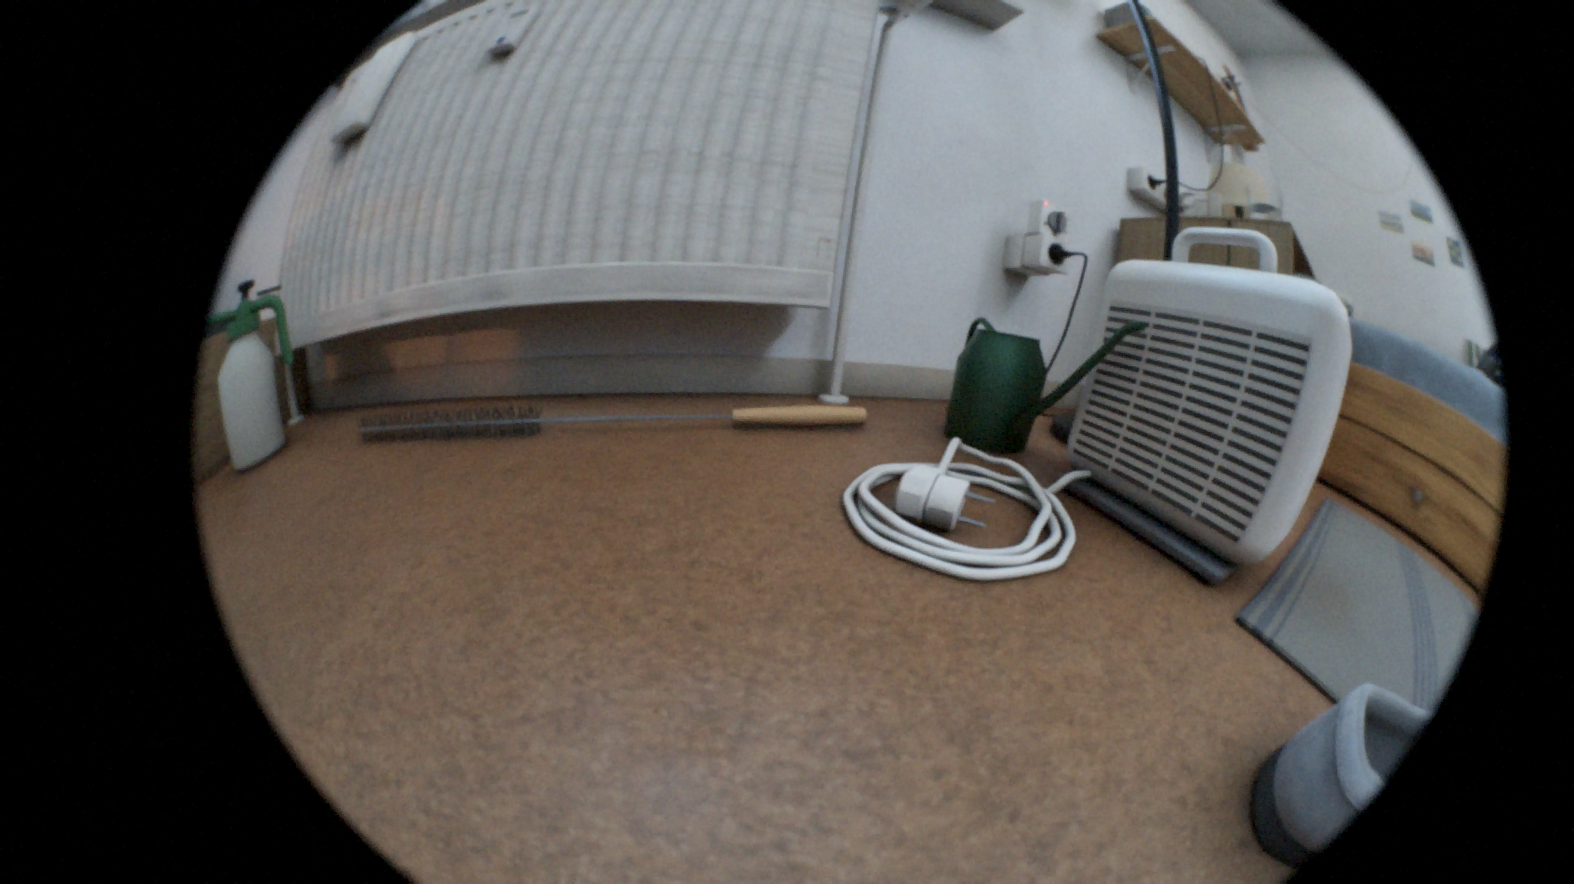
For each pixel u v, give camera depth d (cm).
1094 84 44.4
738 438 36.9
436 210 20.9
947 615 16.8
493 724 6.8
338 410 27.8
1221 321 17.4
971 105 43.9
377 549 11.3
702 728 9.7
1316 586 15.0
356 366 29.4
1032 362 37.3
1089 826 5.7
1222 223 37.7
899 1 23.3
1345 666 6.7
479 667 8.7
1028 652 14.4
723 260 36.1
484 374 40.6
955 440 32.3
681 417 36.7
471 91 13.9
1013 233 56.5
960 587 18.9
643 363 48.5
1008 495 30.6
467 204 22.8
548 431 32.7
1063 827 6.0
